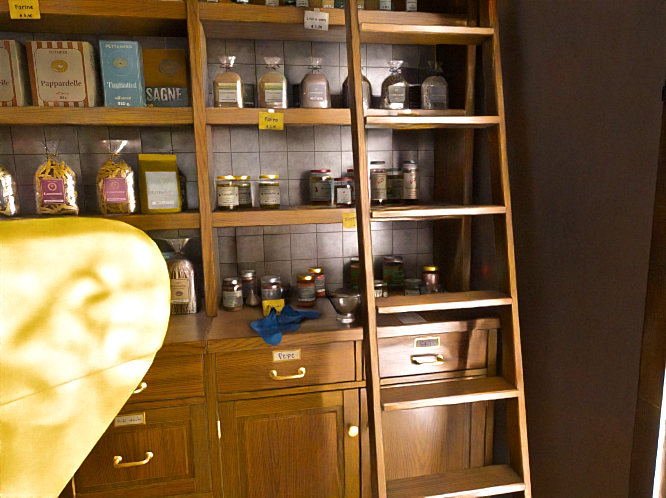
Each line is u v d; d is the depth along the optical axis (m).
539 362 1.326
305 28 1.509
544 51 1.236
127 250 0.414
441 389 1.210
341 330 1.326
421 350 1.413
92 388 0.410
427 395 1.178
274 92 1.459
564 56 1.161
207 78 1.584
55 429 0.383
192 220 1.424
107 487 1.309
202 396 1.313
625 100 0.983
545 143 1.251
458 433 1.486
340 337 1.327
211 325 1.392
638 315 0.977
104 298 0.398
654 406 0.949
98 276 0.392
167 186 1.437
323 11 1.401
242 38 1.598
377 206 1.556
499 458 1.574
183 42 1.576
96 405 0.414
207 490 1.356
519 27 1.341
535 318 1.334
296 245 1.754
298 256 1.762
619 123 1.001
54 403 0.381
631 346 0.999
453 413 1.471
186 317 1.477
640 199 0.958
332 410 1.400
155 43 1.561
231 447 1.349
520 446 1.213
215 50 1.598
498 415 1.567
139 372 0.452
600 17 1.039
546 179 1.255
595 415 1.116
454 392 1.191
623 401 1.028
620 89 0.994
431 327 1.375
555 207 1.223
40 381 0.355
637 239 0.970
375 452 1.145
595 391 1.112
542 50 1.244
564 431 1.232
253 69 1.630
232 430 1.342
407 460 1.467
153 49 1.499
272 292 1.535
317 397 1.375
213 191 1.601
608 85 1.026
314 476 1.416
